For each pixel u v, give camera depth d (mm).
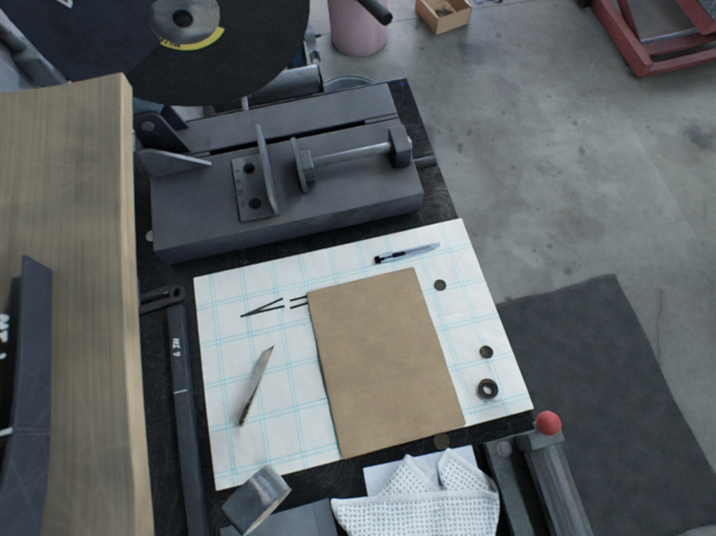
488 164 2022
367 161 855
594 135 2081
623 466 1517
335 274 842
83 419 248
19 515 218
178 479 707
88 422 247
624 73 2239
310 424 737
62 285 280
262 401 753
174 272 849
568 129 2095
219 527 679
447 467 706
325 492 699
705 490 1487
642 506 1467
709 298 1759
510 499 665
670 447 1538
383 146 820
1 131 330
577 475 1510
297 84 1178
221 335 798
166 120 857
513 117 2126
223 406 750
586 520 651
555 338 1696
